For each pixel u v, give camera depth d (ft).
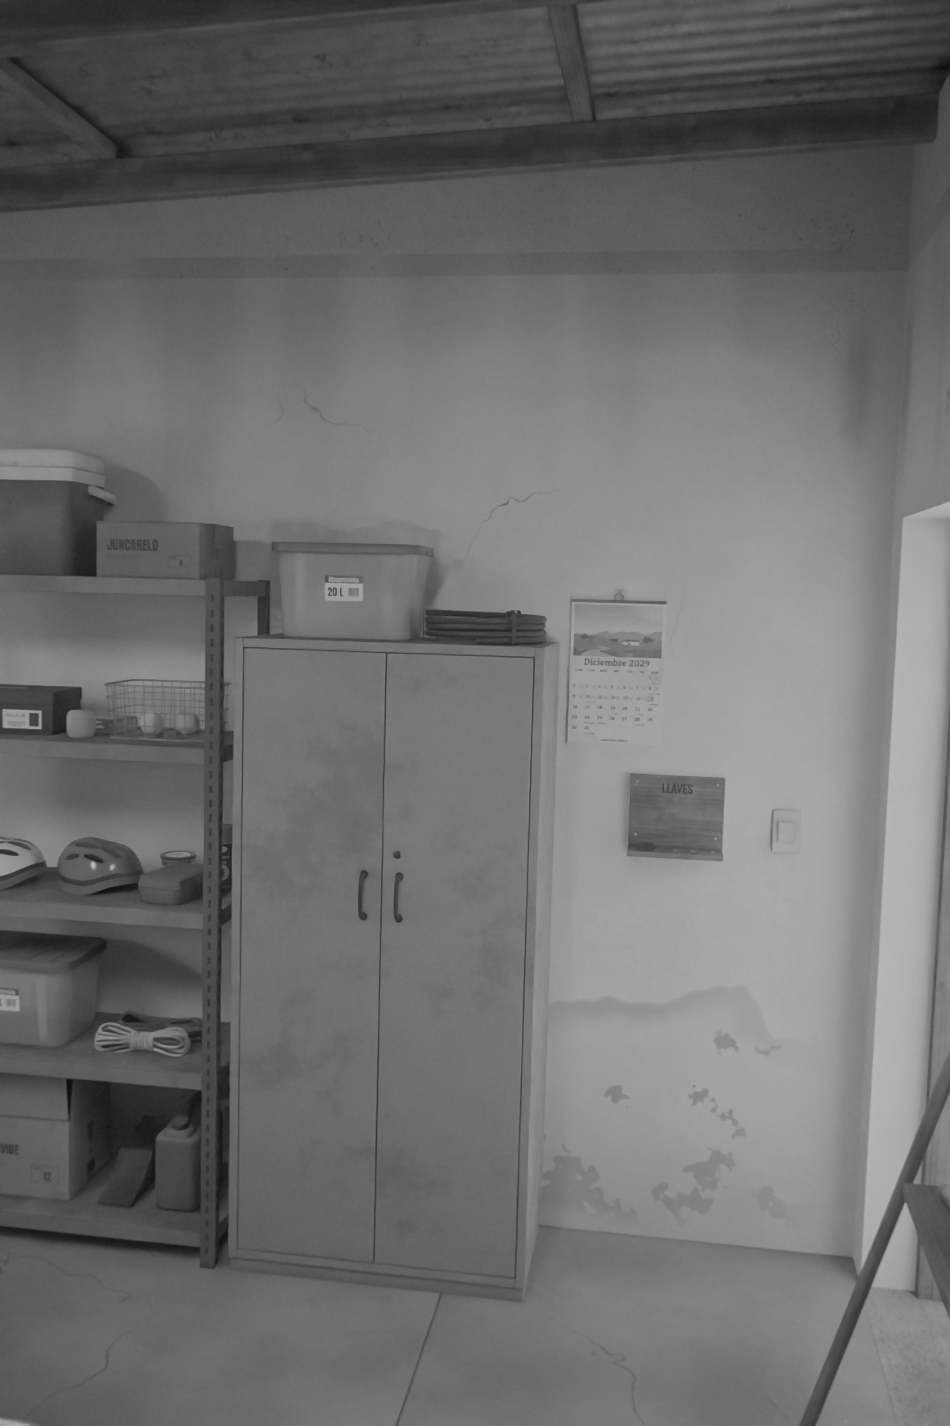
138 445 12.338
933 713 10.940
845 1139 11.850
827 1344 10.525
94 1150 12.438
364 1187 11.137
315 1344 10.336
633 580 11.722
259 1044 11.176
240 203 11.989
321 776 10.887
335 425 12.026
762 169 11.252
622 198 11.455
